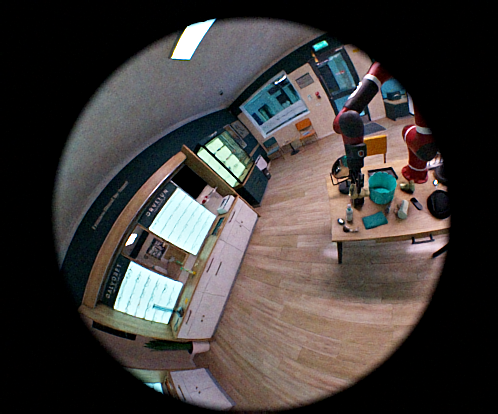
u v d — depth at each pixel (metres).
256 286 1.485
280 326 0.911
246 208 2.179
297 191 2.119
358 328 0.439
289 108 2.384
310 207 1.688
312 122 2.397
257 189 2.593
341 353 0.369
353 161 0.302
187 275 1.519
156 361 0.569
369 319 0.423
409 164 0.262
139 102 0.504
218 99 1.884
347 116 0.215
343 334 0.490
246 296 1.470
